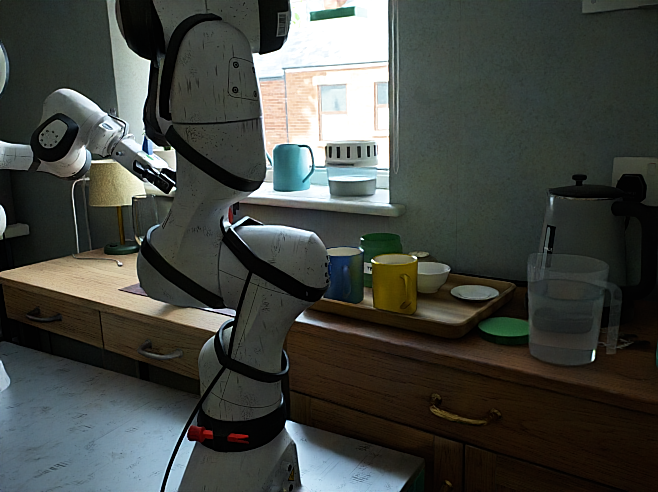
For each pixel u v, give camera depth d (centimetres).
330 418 110.2
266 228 77.6
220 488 76.1
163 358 122.9
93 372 129.4
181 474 92.4
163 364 129.2
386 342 98.3
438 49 129.6
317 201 150.9
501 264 131.2
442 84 130.7
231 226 76.0
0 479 92.5
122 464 95.5
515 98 122.5
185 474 79.5
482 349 93.6
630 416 79.8
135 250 181.4
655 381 81.5
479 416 92.6
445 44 128.5
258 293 74.8
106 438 103.2
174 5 72.2
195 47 67.6
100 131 132.8
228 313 124.9
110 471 93.7
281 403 83.9
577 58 114.5
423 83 133.1
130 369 219.4
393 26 128.9
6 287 162.0
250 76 70.7
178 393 118.7
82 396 118.7
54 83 210.8
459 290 116.8
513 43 120.5
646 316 105.4
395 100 137.8
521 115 122.5
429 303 113.2
